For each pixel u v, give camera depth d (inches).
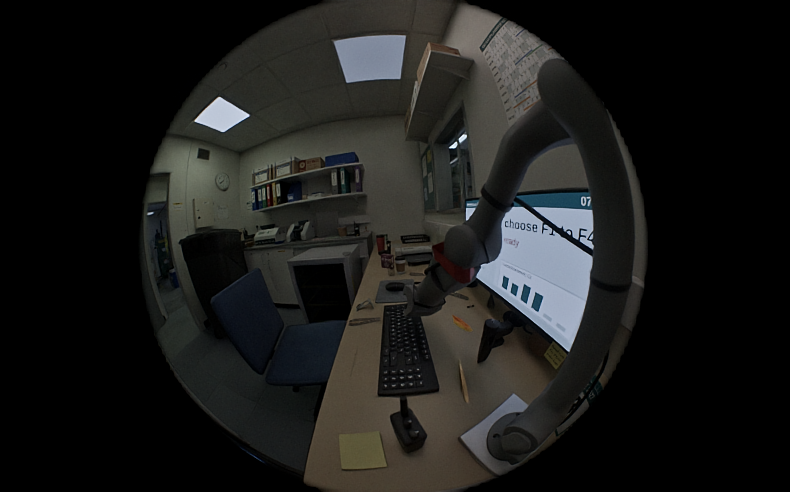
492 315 18.35
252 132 51.88
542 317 9.10
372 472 2.96
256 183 62.43
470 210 21.79
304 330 31.04
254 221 76.90
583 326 2.34
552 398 2.31
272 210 76.19
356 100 53.21
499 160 5.09
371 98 53.13
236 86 18.82
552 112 2.09
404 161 75.36
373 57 28.30
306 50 19.32
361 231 82.31
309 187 75.48
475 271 8.85
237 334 15.13
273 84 28.49
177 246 28.35
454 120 34.70
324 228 71.53
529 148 3.97
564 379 2.24
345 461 3.54
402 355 13.70
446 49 16.78
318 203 77.74
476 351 13.16
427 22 13.37
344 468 2.93
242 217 75.53
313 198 66.30
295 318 61.20
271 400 21.60
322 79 35.42
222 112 25.52
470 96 22.64
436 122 45.00
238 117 34.72
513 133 4.14
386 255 40.86
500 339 13.08
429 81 24.76
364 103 56.38
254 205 64.25
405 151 74.15
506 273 14.63
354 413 7.87
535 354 10.06
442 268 10.08
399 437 4.20
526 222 11.29
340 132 69.72
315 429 5.85
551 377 6.69
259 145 66.26
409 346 14.68
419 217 82.20
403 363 12.67
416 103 34.40
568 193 6.43
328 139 70.17
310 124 65.16
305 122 62.15
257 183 62.52
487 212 6.44
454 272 8.65
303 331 30.62
